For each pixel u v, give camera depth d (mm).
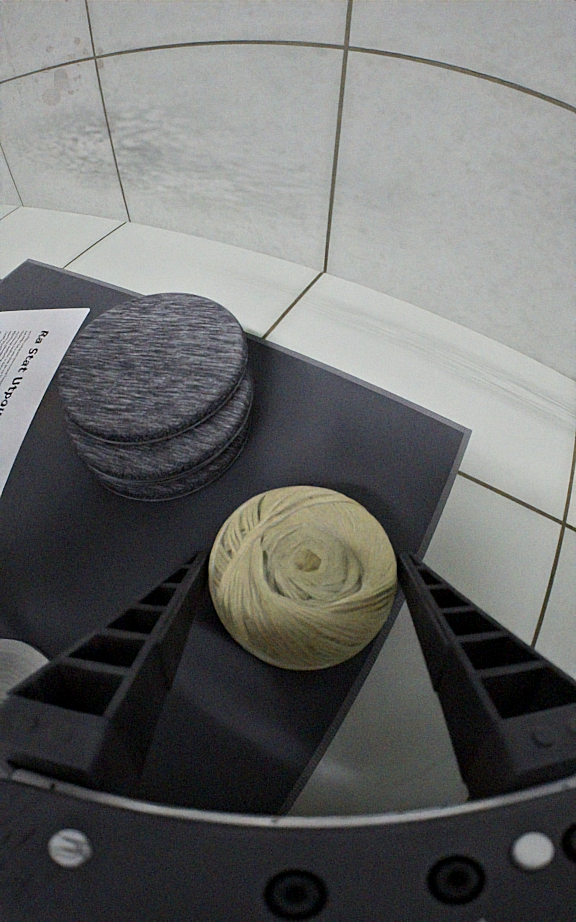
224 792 123
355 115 176
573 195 155
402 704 148
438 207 203
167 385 163
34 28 160
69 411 156
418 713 146
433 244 225
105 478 177
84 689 74
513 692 73
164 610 98
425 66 137
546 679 71
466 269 228
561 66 105
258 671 150
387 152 188
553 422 223
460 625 100
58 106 229
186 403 158
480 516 191
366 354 240
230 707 142
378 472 197
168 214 299
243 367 172
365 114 174
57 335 237
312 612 112
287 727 139
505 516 192
